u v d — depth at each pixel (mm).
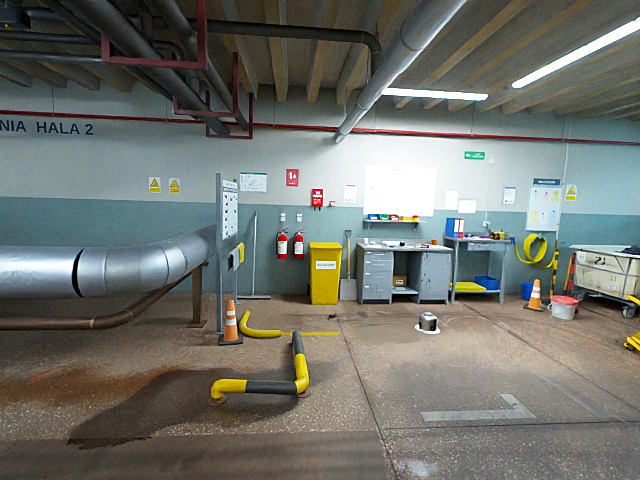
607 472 1956
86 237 5047
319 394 2650
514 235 5633
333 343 3602
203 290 5300
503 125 5380
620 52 3412
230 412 2394
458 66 4029
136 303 3024
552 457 2060
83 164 4914
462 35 3083
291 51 3858
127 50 2058
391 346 3573
